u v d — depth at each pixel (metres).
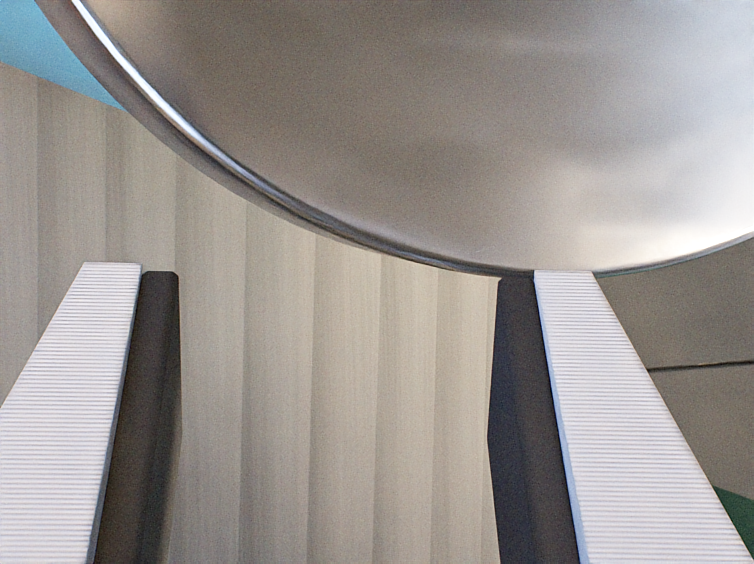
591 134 0.162
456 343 0.359
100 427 0.094
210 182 0.339
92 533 0.087
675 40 0.164
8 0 0.206
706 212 0.167
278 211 0.160
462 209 0.159
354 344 0.352
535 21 0.159
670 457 0.093
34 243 0.330
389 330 0.354
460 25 0.157
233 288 0.343
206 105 0.150
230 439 0.345
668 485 0.091
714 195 0.167
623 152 0.163
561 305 0.106
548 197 0.161
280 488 0.350
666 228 0.166
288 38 0.152
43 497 0.089
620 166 0.163
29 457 0.091
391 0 0.154
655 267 0.166
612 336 0.103
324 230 0.158
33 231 0.329
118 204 0.334
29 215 0.329
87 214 0.332
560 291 0.107
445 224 0.158
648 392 0.098
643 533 0.088
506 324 0.105
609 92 0.162
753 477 1.396
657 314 1.356
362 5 0.154
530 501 0.092
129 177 0.334
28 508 0.088
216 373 0.343
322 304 0.349
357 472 0.355
